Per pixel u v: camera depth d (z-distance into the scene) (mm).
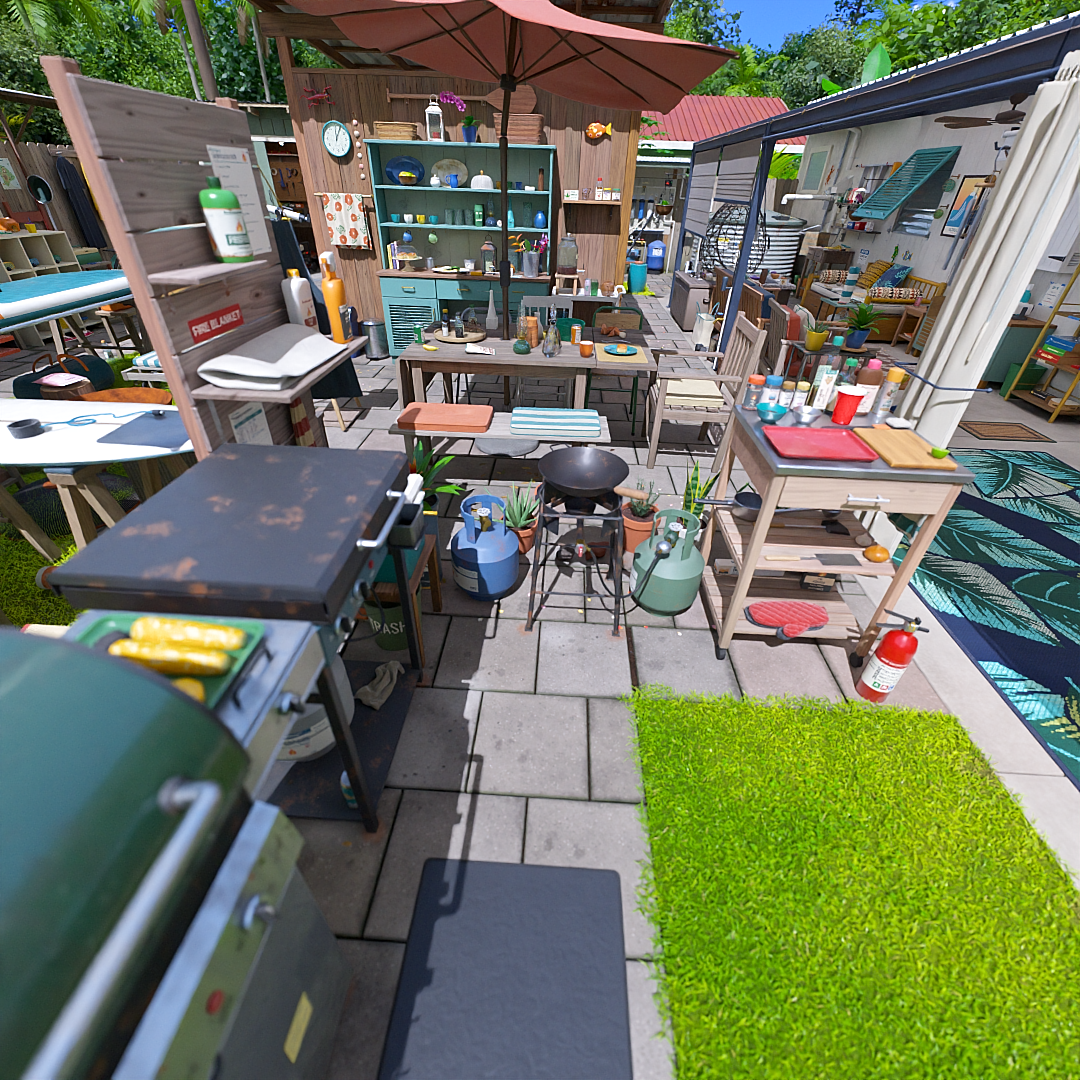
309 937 959
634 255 11009
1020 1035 1200
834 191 8598
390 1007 1206
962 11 31264
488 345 3252
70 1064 411
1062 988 1273
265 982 809
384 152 4640
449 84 4364
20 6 15818
